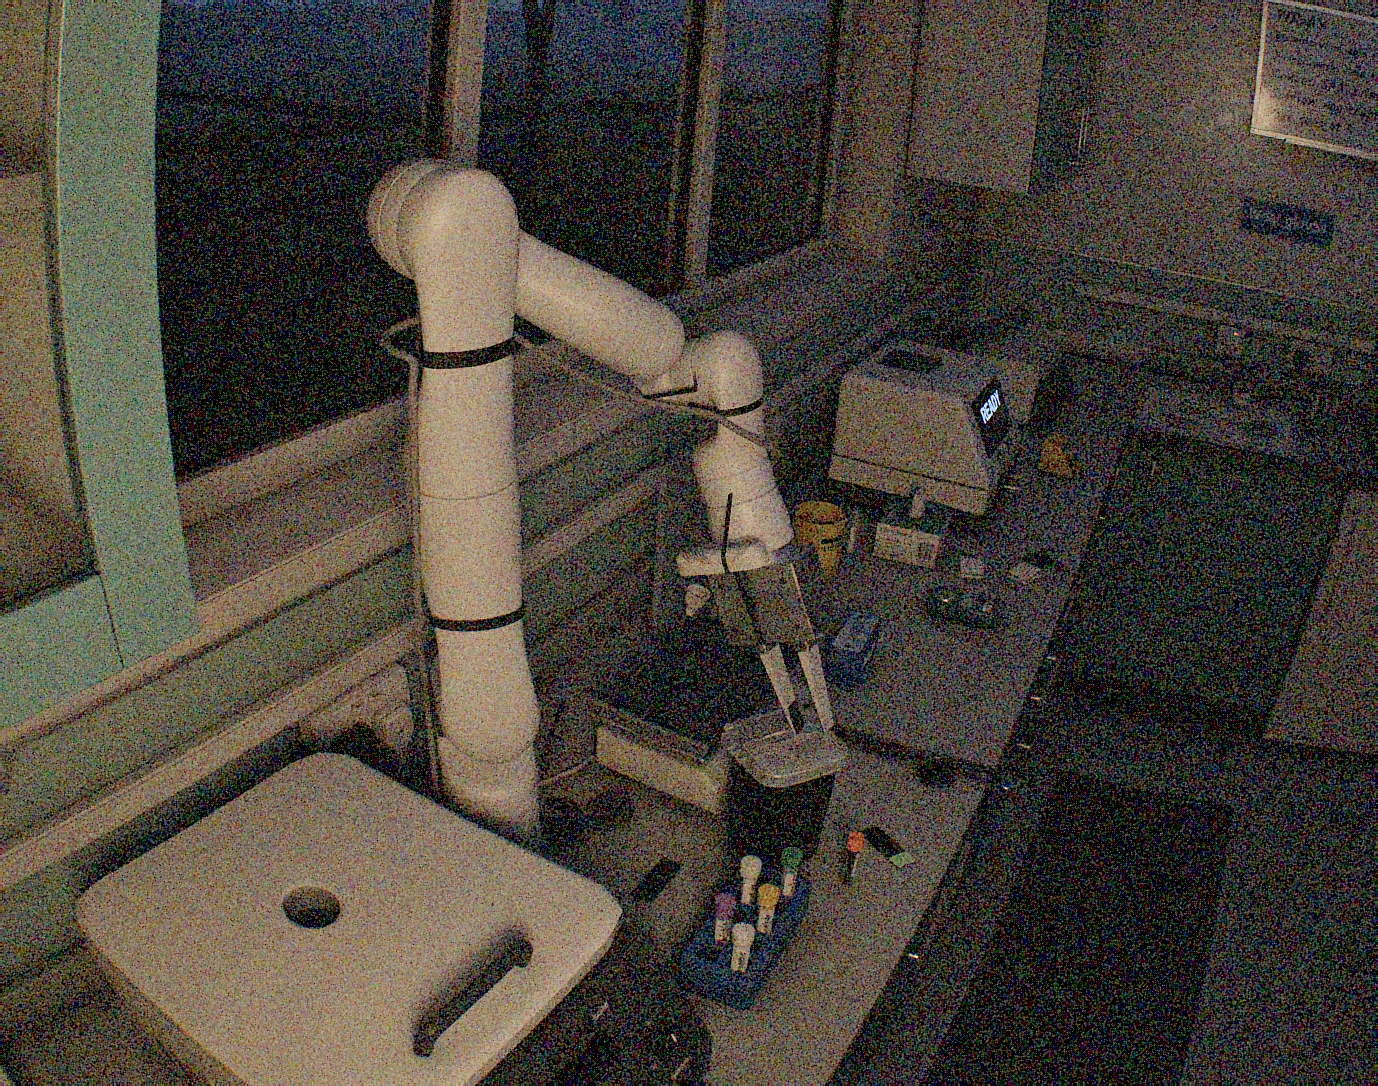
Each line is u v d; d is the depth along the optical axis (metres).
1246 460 2.434
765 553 0.907
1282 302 2.886
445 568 0.766
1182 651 2.626
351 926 0.603
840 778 1.201
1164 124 2.951
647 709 1.148
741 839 1.039
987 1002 1.691
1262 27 2.745
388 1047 0.495
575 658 1.409
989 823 2.046
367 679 1.012
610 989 0.642
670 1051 0.636
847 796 1.166
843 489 1.996
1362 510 2.290
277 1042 0.468
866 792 1.175
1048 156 2.426
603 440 1.425
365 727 0.974
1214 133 2.890
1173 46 2.892
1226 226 2.925
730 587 0.971
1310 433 2.581
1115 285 3.107
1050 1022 1.618
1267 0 2.721
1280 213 2.840
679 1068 0.657
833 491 2.006
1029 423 2.481
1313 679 2.446
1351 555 2.358
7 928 0.537
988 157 2.380
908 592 1.684
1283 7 2.707
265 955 0.547
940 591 1.632
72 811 0.637
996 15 2.306
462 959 0.597
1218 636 2.574
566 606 1.410
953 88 2.383
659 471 1.559
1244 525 2.499
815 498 2.020
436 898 0.655
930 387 1.911
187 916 0.558
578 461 1.377
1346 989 1.543
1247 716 2.629
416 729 1.110
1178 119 2.930
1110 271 3.106
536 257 0.826
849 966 0.883
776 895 0.862
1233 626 2.551
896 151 2.398
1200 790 2.383
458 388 0.729
